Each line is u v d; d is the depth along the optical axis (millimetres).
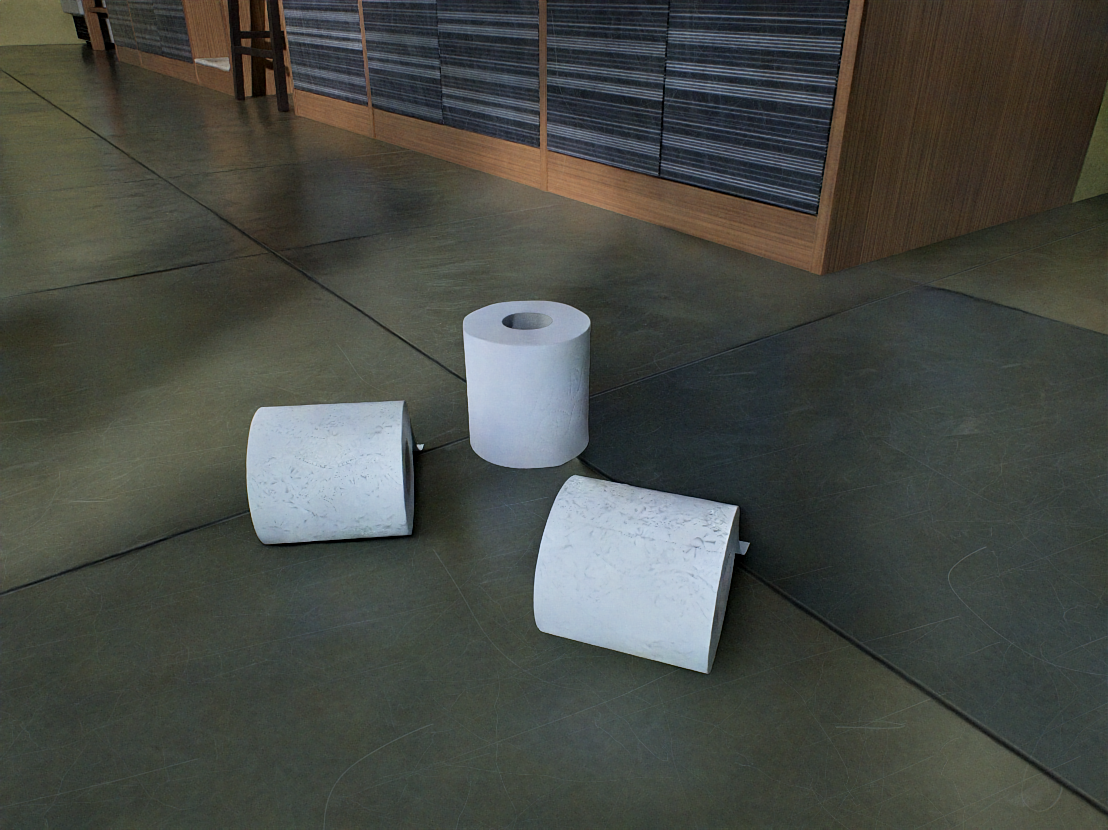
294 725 395
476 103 1543
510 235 1184
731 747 384
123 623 458
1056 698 412
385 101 1841
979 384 741
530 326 623
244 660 433
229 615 464
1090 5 1172
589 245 1140
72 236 1170
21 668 427
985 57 1060
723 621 461
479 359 579
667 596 388
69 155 1735
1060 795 362
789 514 556
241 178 1532
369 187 1467
